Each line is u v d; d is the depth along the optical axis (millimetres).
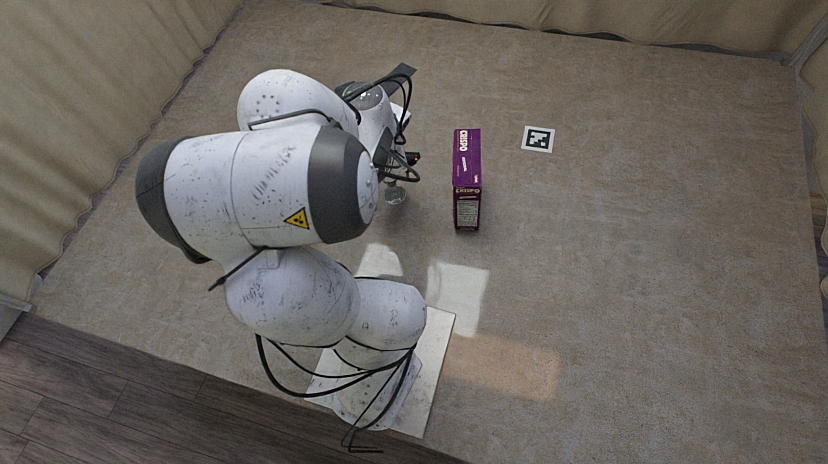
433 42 1464
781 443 842
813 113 1165
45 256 1156
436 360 961
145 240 1188
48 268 2048
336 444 1587
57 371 1807
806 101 1193
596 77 1328
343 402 879
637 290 1008
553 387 925
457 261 1080
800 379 892
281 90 424
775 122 1195
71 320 1094
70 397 1751
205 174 358
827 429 847
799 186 1098
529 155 1213
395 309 628
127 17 1238
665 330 960
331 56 1475
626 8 1321
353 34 1518
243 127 436
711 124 1210
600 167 1174
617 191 1135
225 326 1051
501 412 910
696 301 984
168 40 1382
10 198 1055
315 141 366
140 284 1125
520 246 1085
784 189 1097
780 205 1078
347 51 1480
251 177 354
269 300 394
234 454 1600
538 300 1016
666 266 1029
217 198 357
